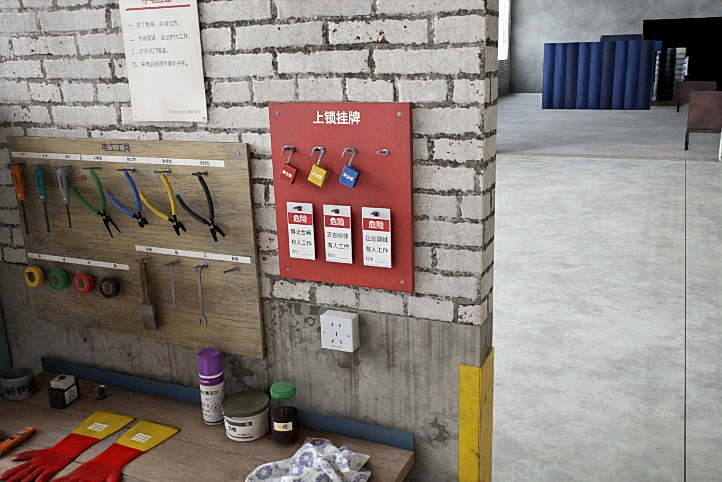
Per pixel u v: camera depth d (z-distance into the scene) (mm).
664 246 6259
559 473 3046
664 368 3971
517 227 7061
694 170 9689
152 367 2075
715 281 5333
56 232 2066
